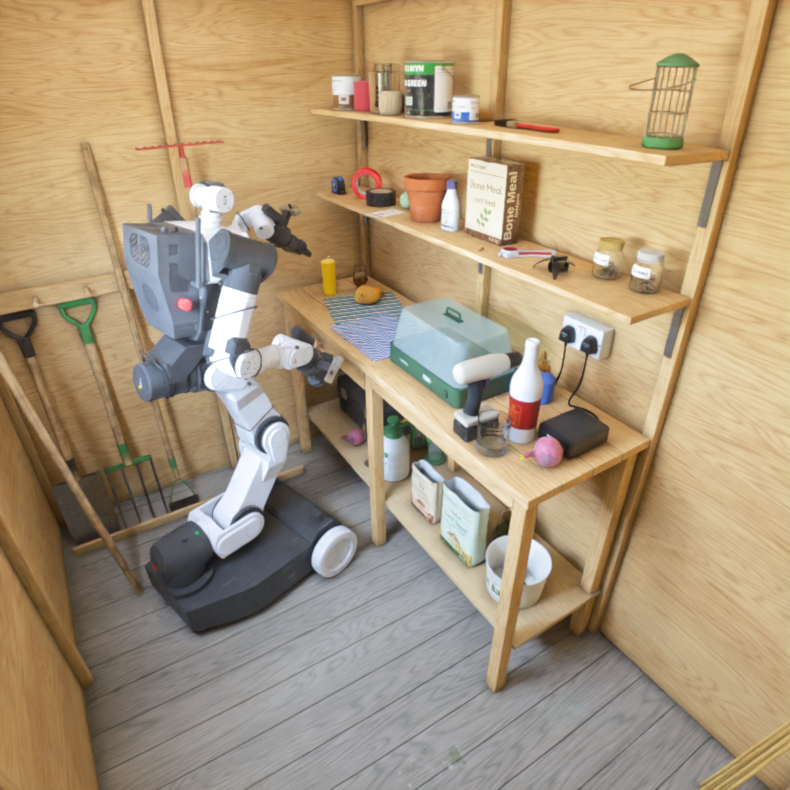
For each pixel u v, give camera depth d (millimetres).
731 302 1185
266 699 1688
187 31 1800
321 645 1854
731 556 1359
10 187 1729
